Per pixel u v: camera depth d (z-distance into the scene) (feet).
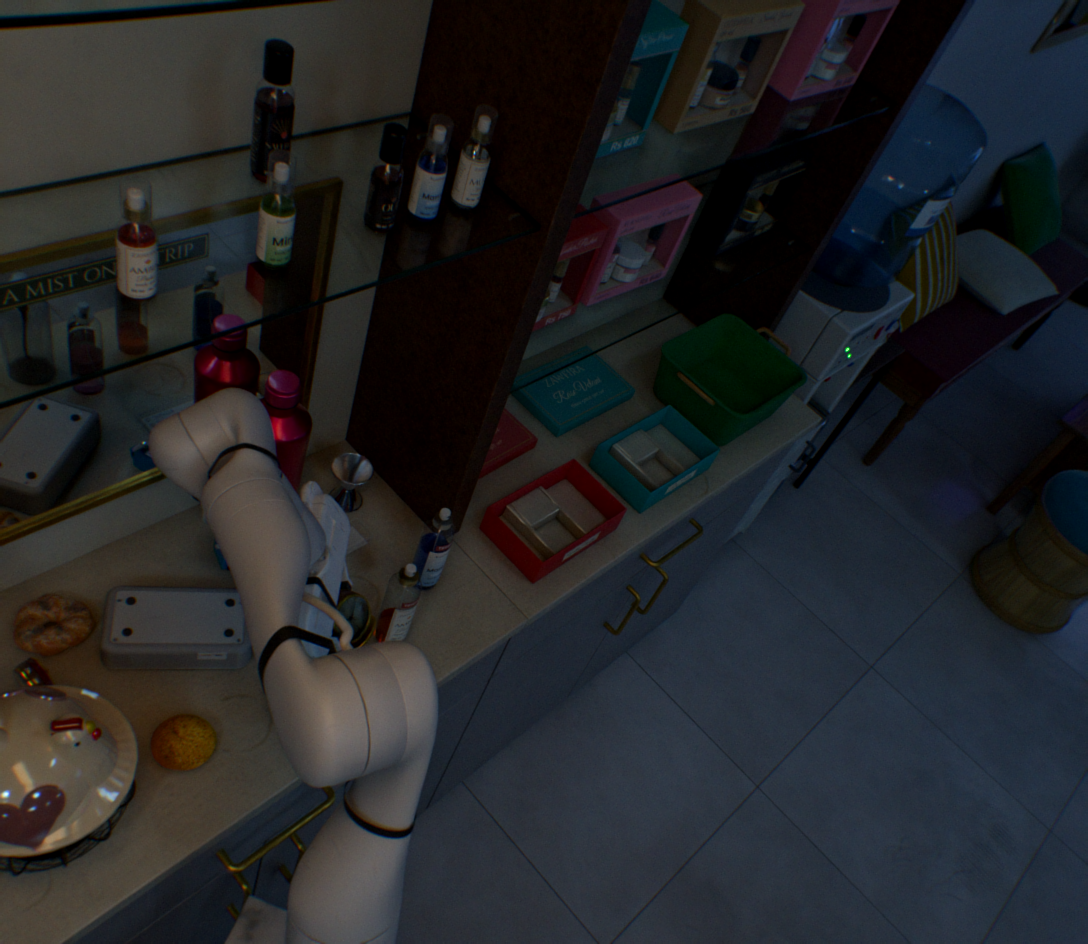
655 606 7.778
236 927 4.075
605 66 3.332
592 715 8.157
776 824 8.013
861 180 5.986
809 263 6.402
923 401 10.535
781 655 9.169
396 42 3.767
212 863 4.344
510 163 3.803
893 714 9.107
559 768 7.762
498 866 7.128
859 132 5.833
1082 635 10.556
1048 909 8.259
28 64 2.865
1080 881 8.532
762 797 8.135
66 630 4.244
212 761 4.156
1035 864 8.506
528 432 5.867
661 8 4.099
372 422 5.238
